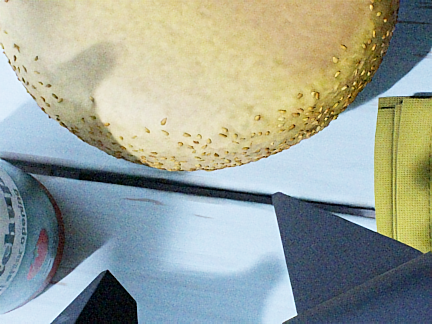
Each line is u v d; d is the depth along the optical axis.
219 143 0.271
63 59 0.273
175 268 0.332
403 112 0.326
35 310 0.334
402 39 0.337
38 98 0.283
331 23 0.266
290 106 0.267
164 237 0.334
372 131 0.333
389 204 0.325
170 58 0.269
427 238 0.321
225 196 1.080
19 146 0.344
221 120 0.267
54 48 0.274
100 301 0.175
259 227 0.332
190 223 0.334
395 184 0.325
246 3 0.269
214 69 0.267
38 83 0.279
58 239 0.320
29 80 0.281
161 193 0.337
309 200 0.342
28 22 0.276
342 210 1.065
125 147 0.279
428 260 0.105
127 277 0.333
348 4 0.266
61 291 0.334
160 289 0.331
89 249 0.336
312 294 0.127
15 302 0.309
